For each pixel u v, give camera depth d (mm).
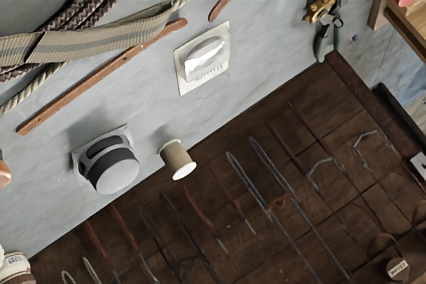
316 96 2256
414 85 7607
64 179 800
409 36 916
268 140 2238
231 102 945
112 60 602
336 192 2139
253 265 2113
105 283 2182
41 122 617
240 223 2065
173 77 732
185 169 922
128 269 2183
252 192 2109
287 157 2207
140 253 2119
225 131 2275
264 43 814
